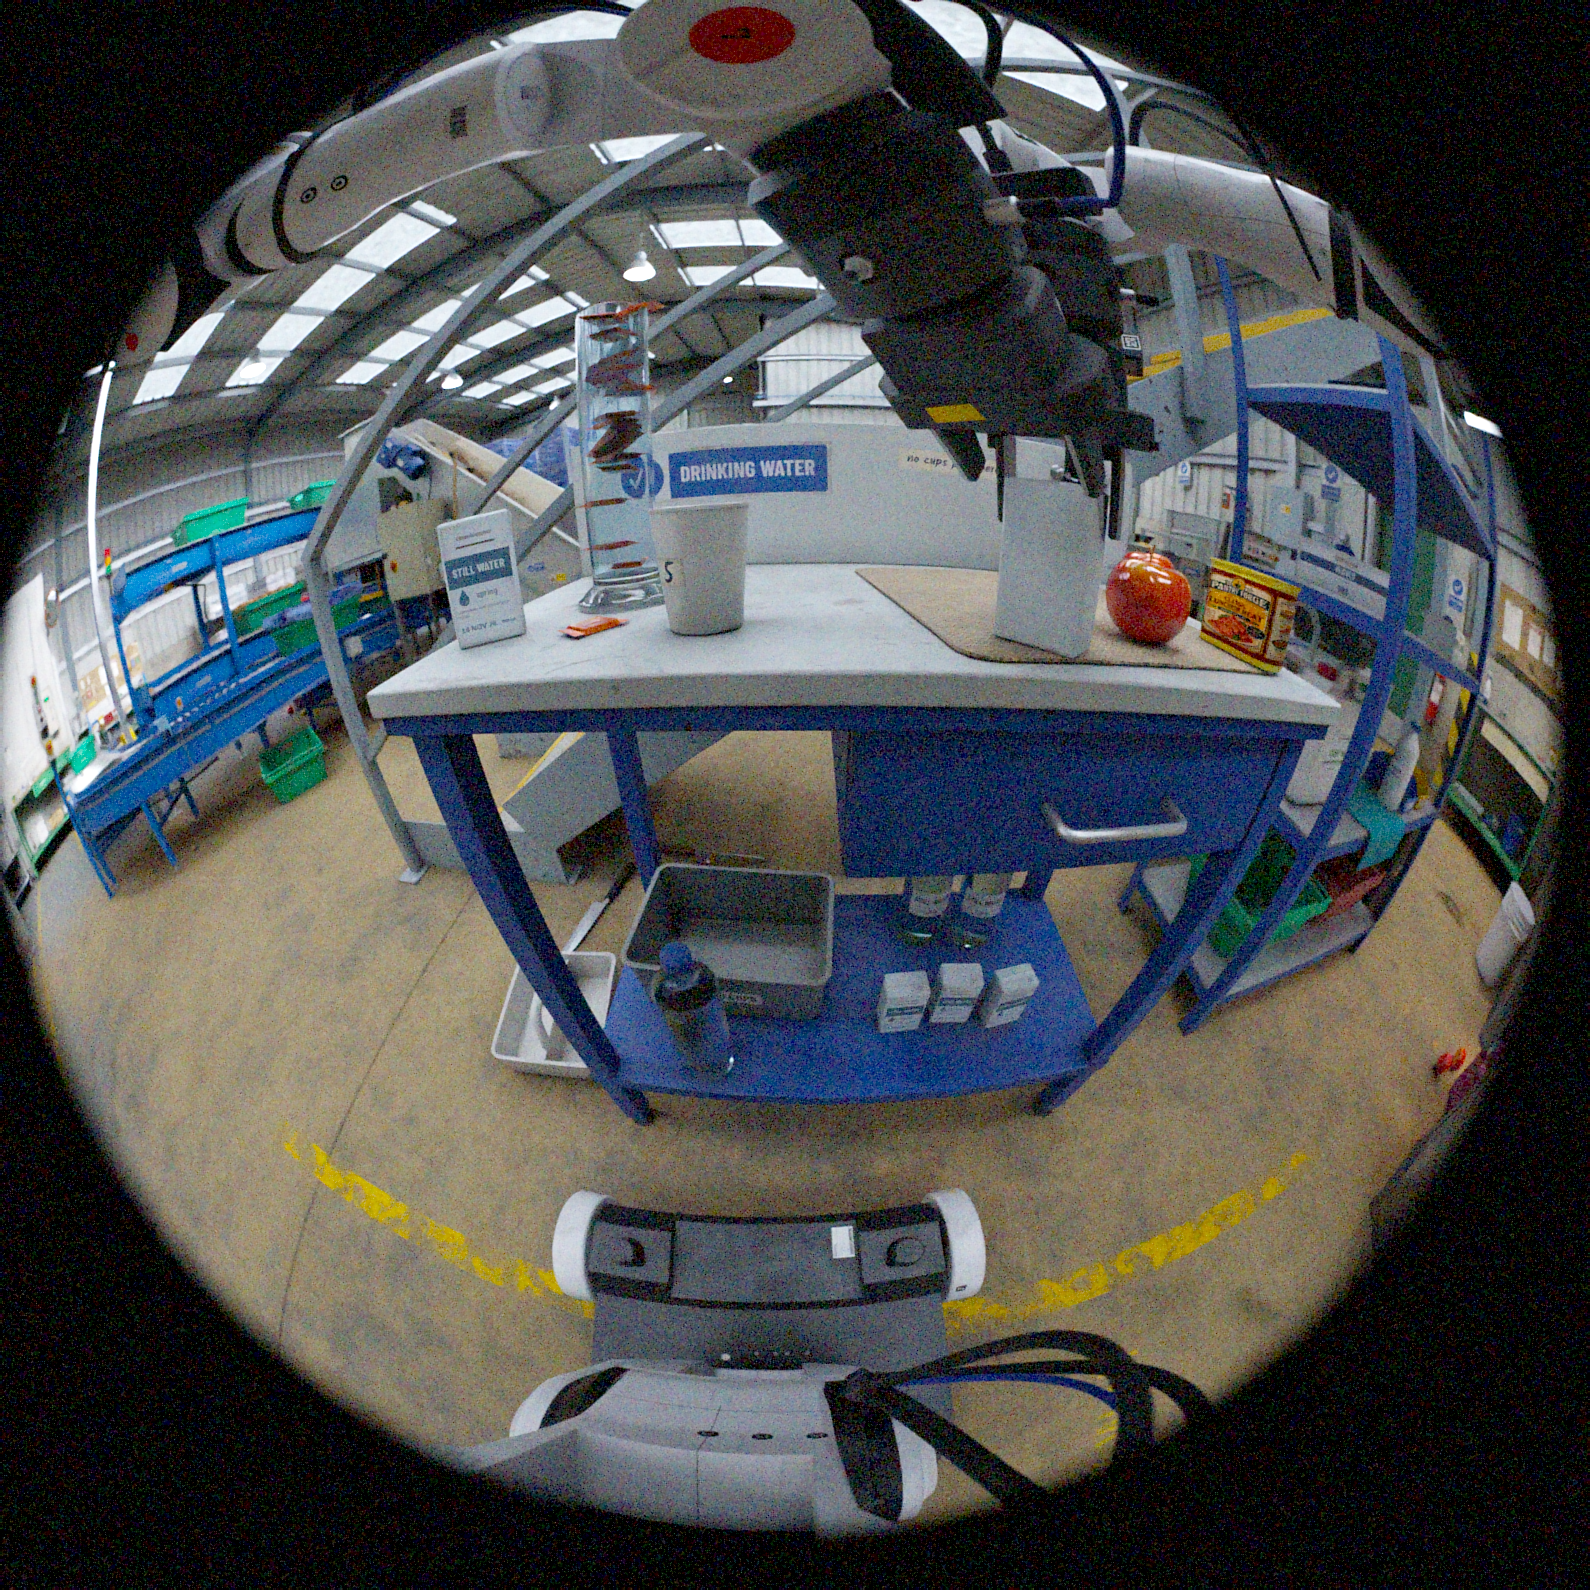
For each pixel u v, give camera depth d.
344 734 2.315
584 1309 0.372
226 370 2.242
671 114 0.066
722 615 0.328
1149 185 0.058
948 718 0.279
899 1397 0.062
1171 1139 0.535
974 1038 0.643
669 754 1.066
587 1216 0.433
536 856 1.255
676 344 11.712
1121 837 0.288
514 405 13.041
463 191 2.235
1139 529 5.367
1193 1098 0.592
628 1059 0.634
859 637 0.319
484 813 0.380
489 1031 0.863
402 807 1.633
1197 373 0.517
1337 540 1.093
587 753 1.077
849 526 0.623
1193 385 0.536
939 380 0.171
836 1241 0.417
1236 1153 0.431
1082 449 0.171
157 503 2.595
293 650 1.877
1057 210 0.065
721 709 0.284
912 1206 0.458
